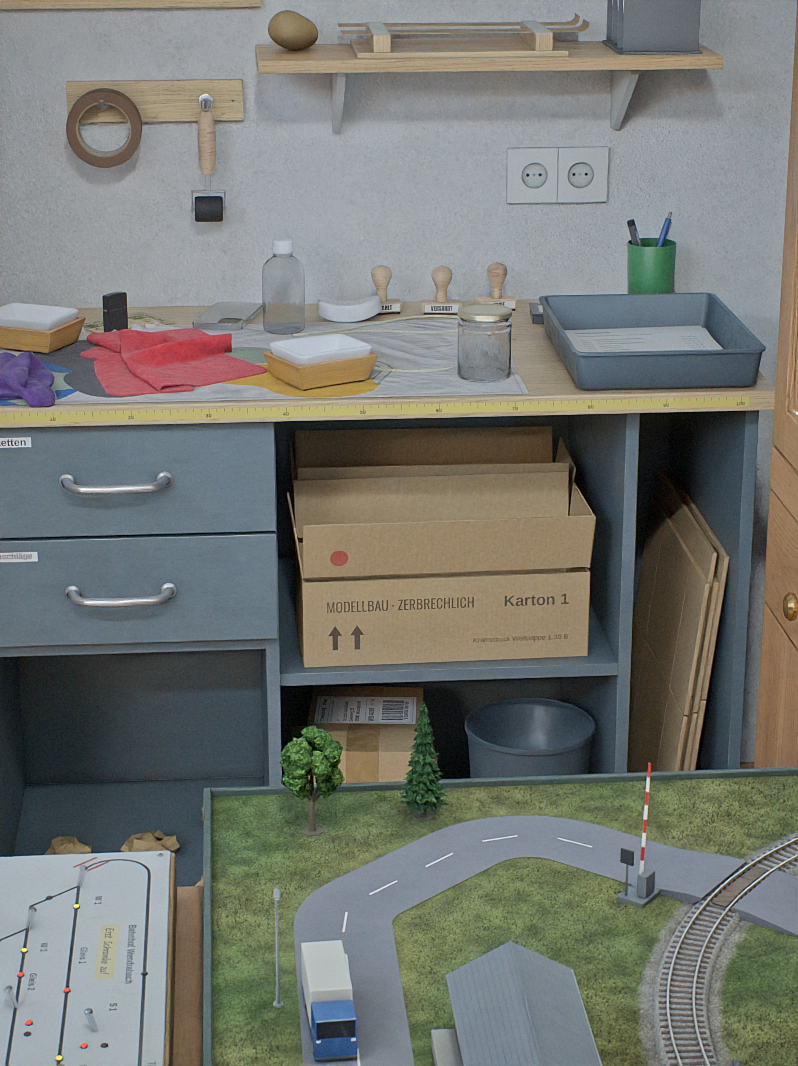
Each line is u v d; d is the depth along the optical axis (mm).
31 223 3365
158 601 2948
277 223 3395
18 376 2899
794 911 1638
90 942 1674
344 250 3417
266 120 3344
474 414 2920
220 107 3315
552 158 3388
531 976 1426
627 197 3427
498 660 3117
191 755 3621
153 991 1607
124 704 3583
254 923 1630
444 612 3087
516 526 3039
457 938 1609
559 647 3123
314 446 3434
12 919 1708
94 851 3390
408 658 3103
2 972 1633
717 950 1586
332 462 3439
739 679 3119
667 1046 1463
